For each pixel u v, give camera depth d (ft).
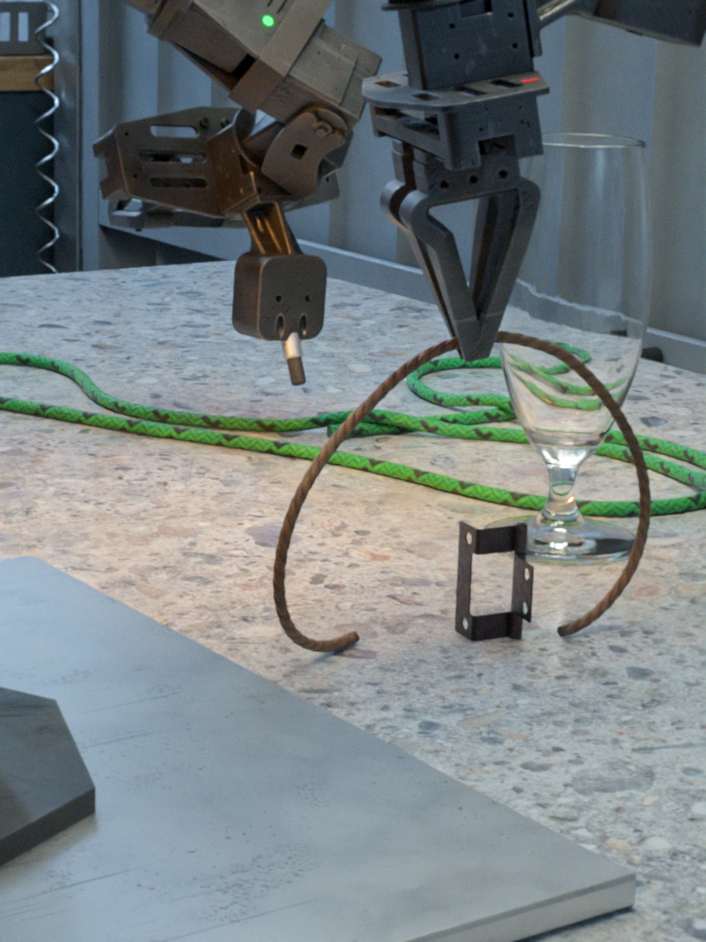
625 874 2.285
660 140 5.850
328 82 3.806
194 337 5.260
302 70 3.790
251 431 4.335
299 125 3.855
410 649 3.082
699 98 5.736
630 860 2.414
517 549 3.105
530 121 2.713
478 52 2.883
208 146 4.119
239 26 3.762
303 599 3.291
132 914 2.159
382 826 2.386
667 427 4.481
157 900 2.191
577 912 2.246
